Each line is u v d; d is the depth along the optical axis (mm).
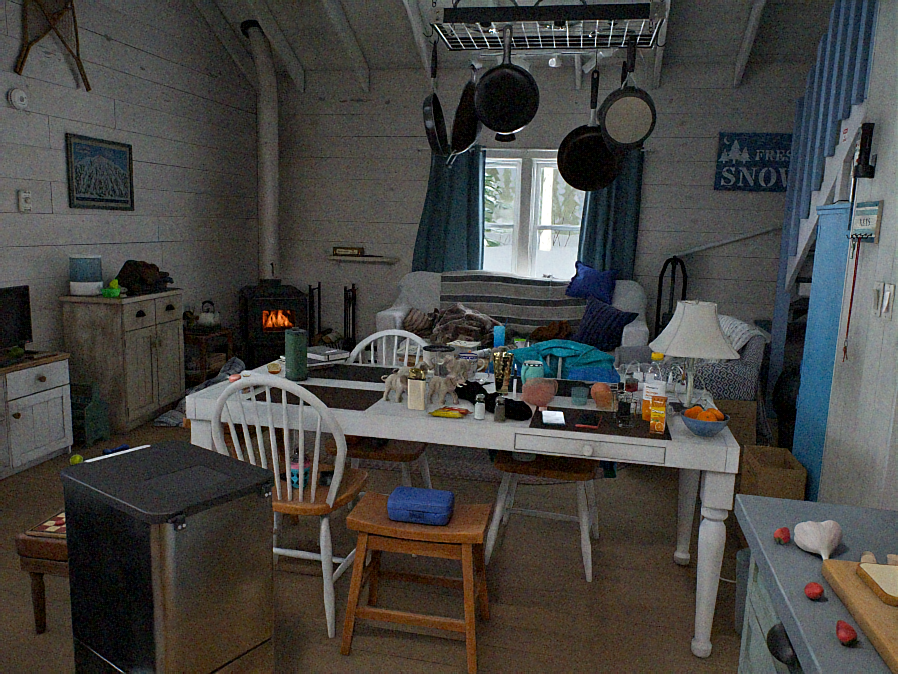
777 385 4182
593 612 2610
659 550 3129
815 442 2933
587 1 5403
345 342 6565
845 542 1147
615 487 3870
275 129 6277
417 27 5680
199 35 5820
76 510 1560
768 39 5538
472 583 2230
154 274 4815
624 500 3690
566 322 5858
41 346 4396
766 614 1215
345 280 6887
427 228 6498
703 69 5891
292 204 6887
